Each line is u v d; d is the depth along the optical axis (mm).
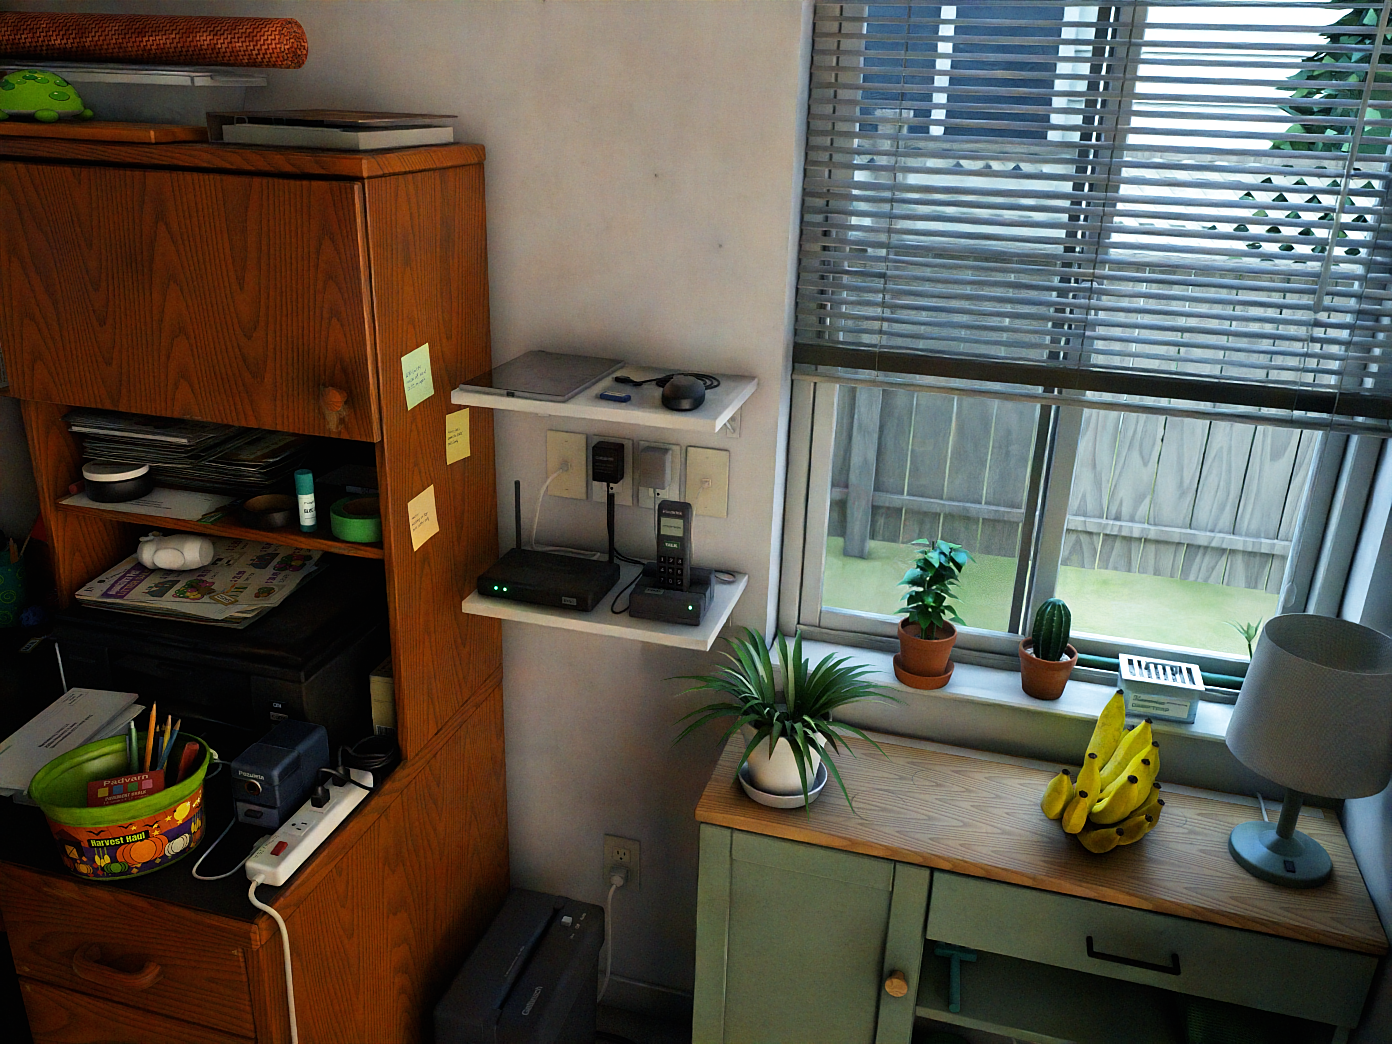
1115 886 1515
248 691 1671
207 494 1783
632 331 1757
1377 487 1609
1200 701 1800
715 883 1682
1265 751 1462
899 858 1580
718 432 1776
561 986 1812
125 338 1564
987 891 1559
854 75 1633
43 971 1536
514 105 1683
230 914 1399
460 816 1927
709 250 1680
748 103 1592
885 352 1704
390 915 1723
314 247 1436
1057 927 1549
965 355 1665
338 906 1569
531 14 1631
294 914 1463
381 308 1477
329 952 1561
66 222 1524
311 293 1461
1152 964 1494
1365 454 1617
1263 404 1577
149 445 1704
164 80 1597
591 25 1613
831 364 1724
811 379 1738
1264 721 1461
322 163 1406
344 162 1398
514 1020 1740
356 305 1449
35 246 1552
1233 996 1512
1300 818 1670
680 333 1737
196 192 1455
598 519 1888
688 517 1648
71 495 1762
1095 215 1551
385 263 1473
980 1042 2049
